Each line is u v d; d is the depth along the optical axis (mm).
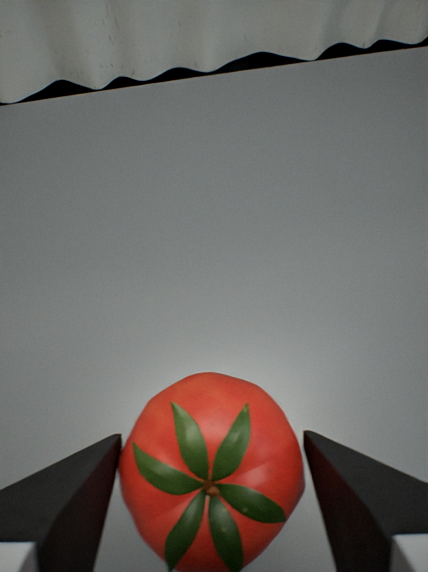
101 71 467
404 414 321
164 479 104
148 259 383
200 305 362
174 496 105
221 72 547
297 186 420
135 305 363
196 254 385
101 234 395
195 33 454
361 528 76
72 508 80
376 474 88
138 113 466
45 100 476
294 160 435
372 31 495
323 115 464
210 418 109
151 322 356
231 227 398
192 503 105
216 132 453
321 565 278
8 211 407
